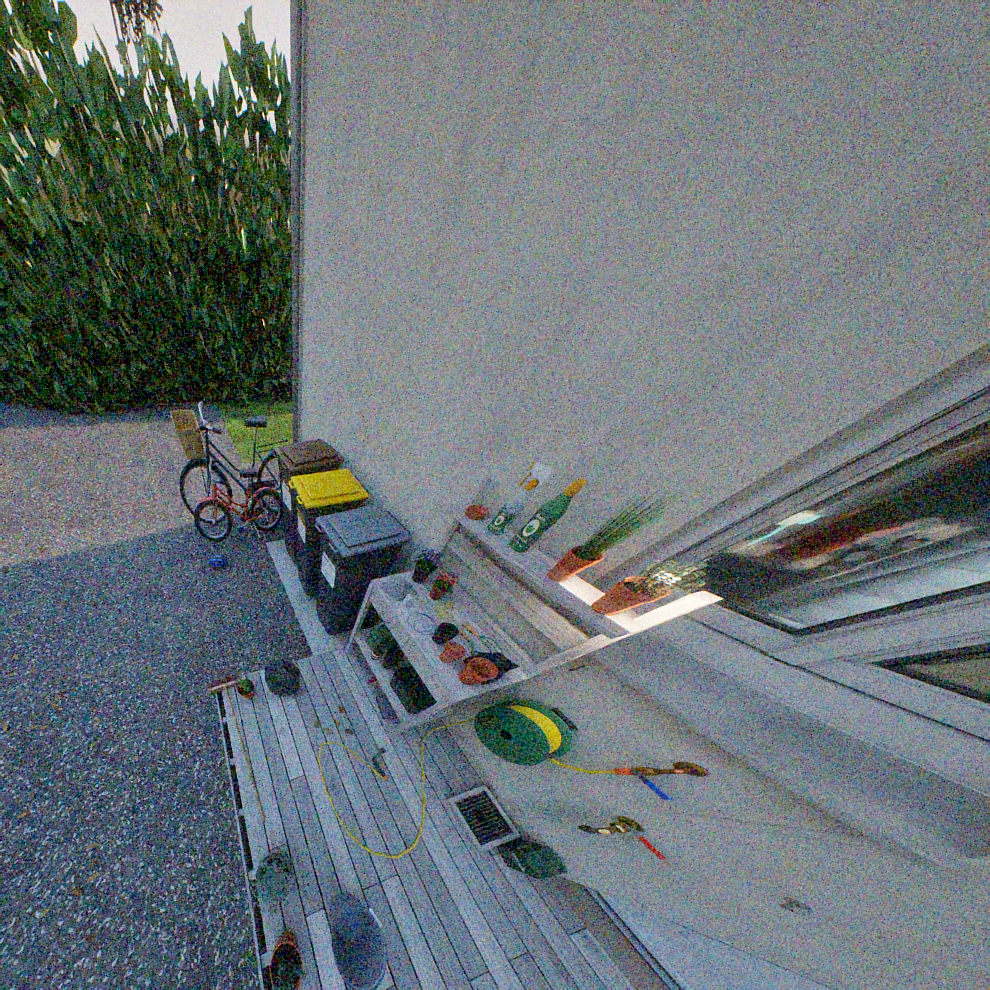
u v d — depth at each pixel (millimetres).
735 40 734
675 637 936
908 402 654
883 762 766
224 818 1598
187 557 2953
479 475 1220
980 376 635
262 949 1363
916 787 744
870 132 639
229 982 1263
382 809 1626
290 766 1756
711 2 758
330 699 2022
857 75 650
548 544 1040
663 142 792
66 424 4651
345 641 2327
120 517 3343
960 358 596
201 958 1300
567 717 1140
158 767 1753
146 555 2960
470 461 1245
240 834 1552
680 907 1054
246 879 1445
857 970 840
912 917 757
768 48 708
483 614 1294
